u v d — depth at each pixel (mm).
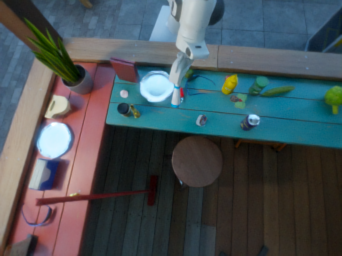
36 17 1005
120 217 1828
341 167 1806
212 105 1086
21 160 1025
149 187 1789
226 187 1836
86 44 1211
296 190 1780
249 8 2413
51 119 1135
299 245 1653
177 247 1721
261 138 1014
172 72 643
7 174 1009
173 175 1903
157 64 1146
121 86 1162
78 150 1069
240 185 1831
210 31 2355
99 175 1956
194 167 1203
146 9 2528
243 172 1862
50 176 1000
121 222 1815
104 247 1764
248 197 1796
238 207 1778
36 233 961
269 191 1796
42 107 1115
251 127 943
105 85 1172
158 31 1369
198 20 555
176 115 1085
